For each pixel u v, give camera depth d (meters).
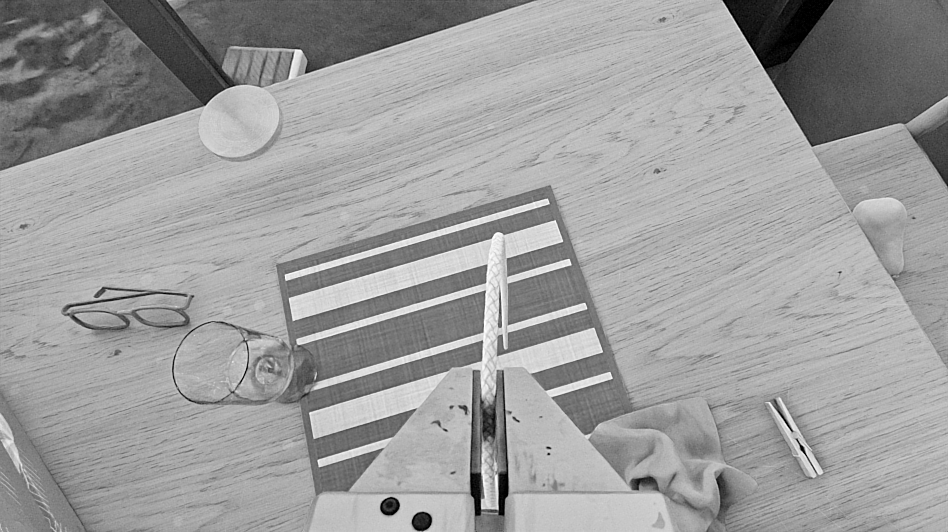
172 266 0.599
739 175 0.590
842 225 0.566
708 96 0.623
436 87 0.650
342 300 0.572
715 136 0.606
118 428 0.548
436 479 0.102
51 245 0.617
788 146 0.597
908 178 0.859
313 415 0.537
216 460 0.532
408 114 0.640
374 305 0.568
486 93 0.643
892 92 1.022
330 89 0.658
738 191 0.585
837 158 0.877
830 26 1.111
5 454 0.515
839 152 0.880
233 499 0.520
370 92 0.653
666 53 0.644
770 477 0.497
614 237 0.577
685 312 0.548
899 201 0.849
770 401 0.517
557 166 0.607
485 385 0.123
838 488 0.491
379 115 0.642
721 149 0.601
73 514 0.520
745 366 0.528
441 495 0.095
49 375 0.570
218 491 0.523
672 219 0.580
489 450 0.131
